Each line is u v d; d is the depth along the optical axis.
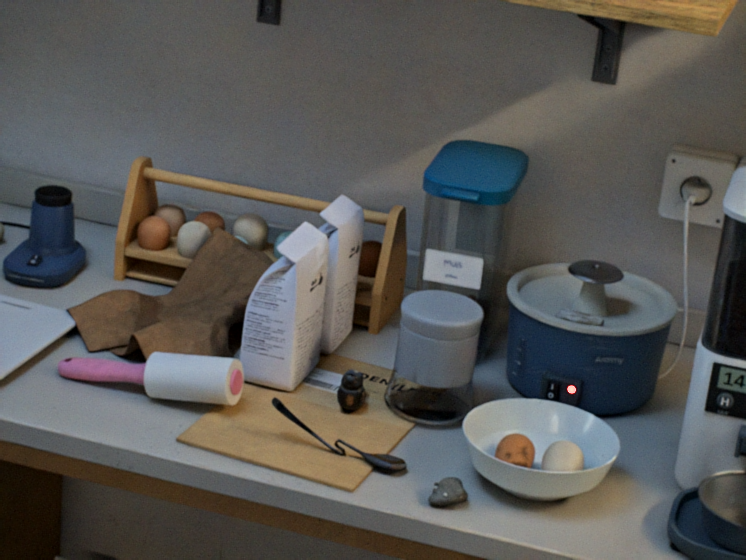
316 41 2.396
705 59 2.250
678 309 2.353
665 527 1.924
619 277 2.155
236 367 2.050
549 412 2.039
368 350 2.262
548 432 2.040
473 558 1.959
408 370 2.068
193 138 2.499
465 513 1.911
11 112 2.571
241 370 2.065
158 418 2.042
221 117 2.475
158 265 2.422
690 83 2.266
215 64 2.451
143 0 2.451
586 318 2.133
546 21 2.294
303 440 2.016
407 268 2.448
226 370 2.029
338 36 2.385
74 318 2.217
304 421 2.059
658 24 2.008
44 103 2.550
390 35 2.363
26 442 2.010
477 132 2.372
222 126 2.480
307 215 2.487
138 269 2.403
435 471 1.989
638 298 2.223
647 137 2.306
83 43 2.500
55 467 2.084
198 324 2.163
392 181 2.432
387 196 2.442
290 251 2.070
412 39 2.356
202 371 2.036
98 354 2.178
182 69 2.469
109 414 2.039
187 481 1.963
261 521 2.025
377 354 2.254
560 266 2.260
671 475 2.034
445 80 2.361
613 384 2.128
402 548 1.982
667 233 2.342
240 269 2.304
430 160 2.405
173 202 2.531
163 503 2.721
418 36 2.352
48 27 2.508
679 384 2.258
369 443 2.025
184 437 1.996
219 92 2.464
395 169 2.425
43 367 2.132
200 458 1.966
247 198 2.355
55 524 2.766
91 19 2.484
